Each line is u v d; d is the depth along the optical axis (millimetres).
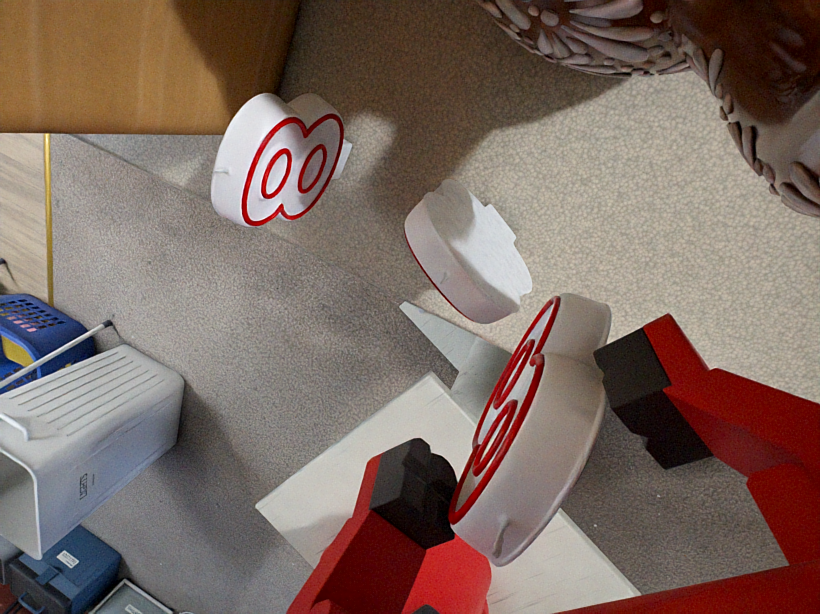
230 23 162
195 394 1706
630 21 100
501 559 81
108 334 1760
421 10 175
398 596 92
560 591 453
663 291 180
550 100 171
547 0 104
